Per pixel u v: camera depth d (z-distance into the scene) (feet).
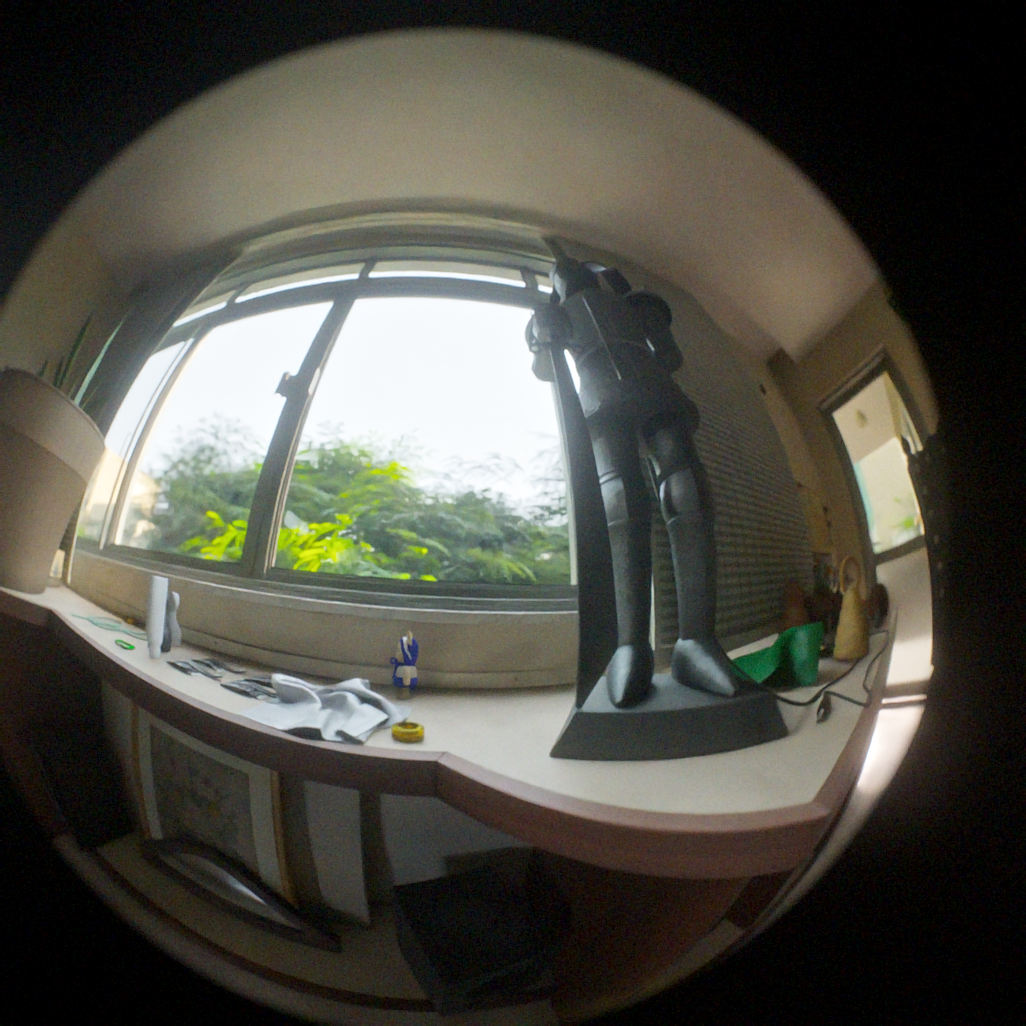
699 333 2.400
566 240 2.800
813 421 2.699
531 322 1.454
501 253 3.262
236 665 1.342
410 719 1.044
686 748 0.493
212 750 1.105
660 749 0.537
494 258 3.373
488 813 0.527
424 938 0.398
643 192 1.457
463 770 0.640
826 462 2.517
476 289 2.940
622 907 0.324
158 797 0.752
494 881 0.842
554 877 0.861
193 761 1.024
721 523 1.557
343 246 3.121
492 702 1.326
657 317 1.106
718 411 1.915
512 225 2.858
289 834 1.029
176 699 0.646
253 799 1.009
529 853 1.261
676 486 0.911
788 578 1.501
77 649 0.569
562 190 1.910
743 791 0.226
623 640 0.978
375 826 1.300
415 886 0.796
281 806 1.016
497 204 2.675
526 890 1.048
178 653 1.161
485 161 1.632
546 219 2.819
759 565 1.501
